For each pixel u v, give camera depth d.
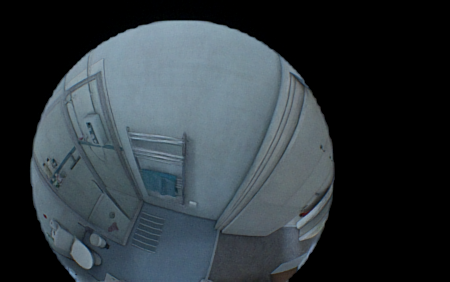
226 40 0.335
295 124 0.447
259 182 0.849
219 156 0.971
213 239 1.689
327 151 0.354
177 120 0.839
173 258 1.512
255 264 1.344
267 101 0.545
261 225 1.311
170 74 0.599
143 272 1.339
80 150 0.724
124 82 0.676
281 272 0.872
